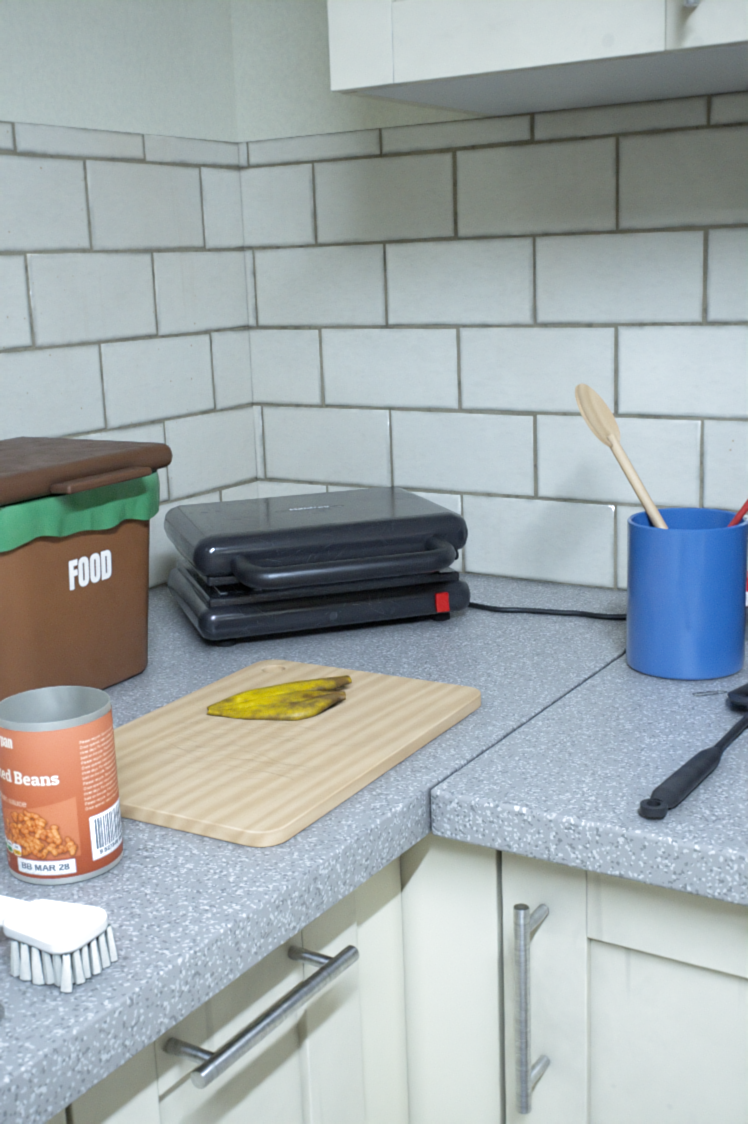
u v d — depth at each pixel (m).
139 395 1.576
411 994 1.077
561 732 1.083
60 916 0.737
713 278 1.402
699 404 1.438
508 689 1.196
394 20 1.189
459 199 1.541
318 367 1.698
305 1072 0.952
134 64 1.524
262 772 0.988
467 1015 1.050
